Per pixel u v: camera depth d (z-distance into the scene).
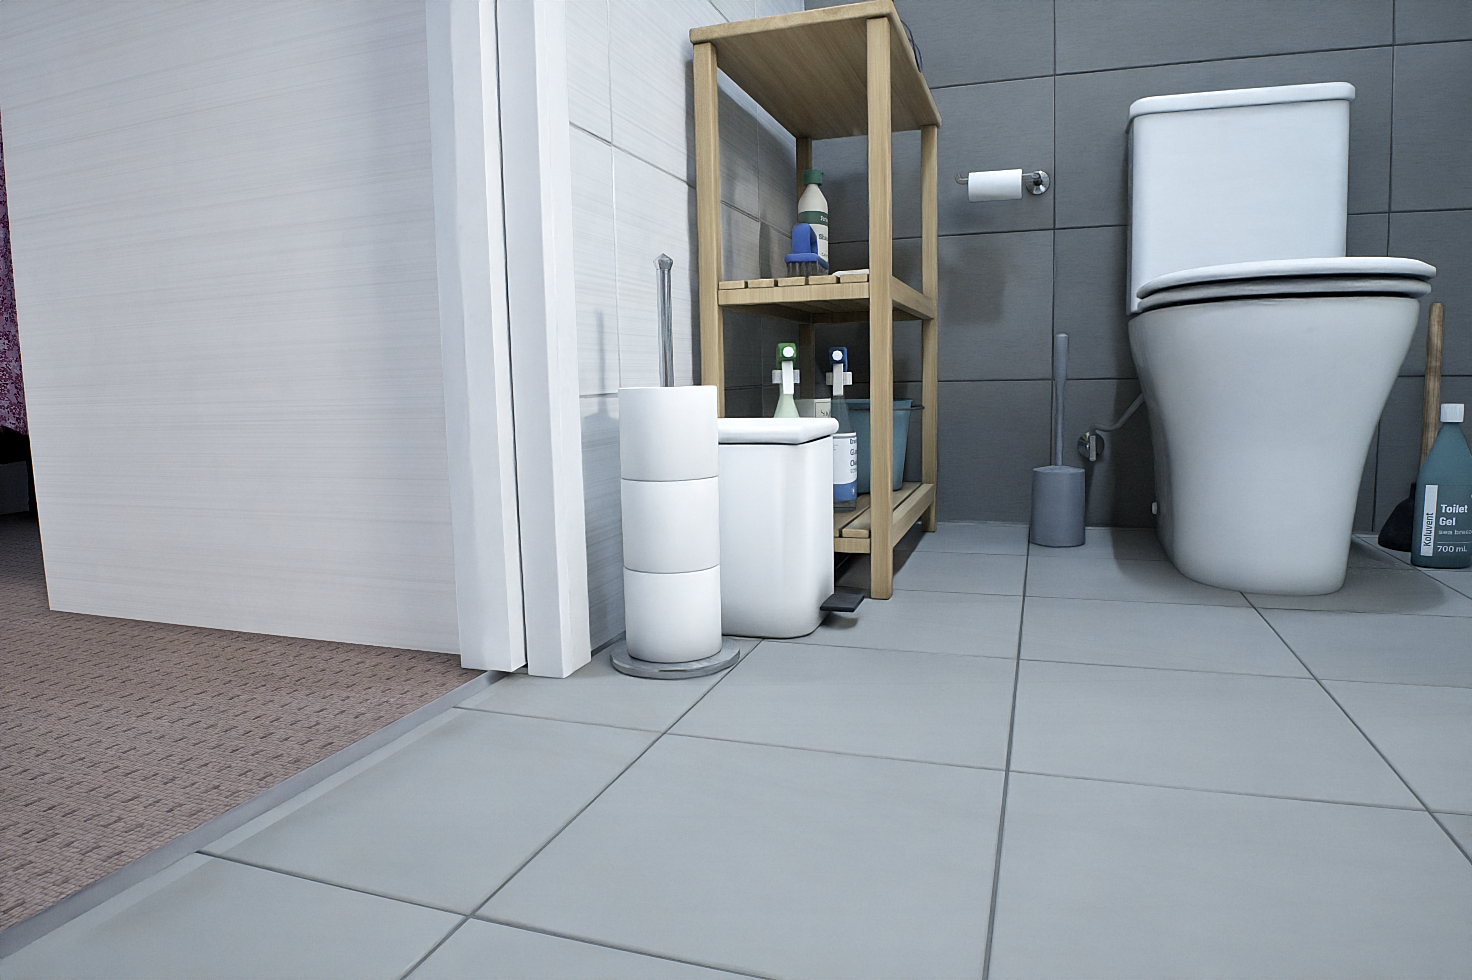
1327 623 1.109
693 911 0.544
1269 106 1.503
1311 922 0.506
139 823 0.659
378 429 1.076
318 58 1.038
